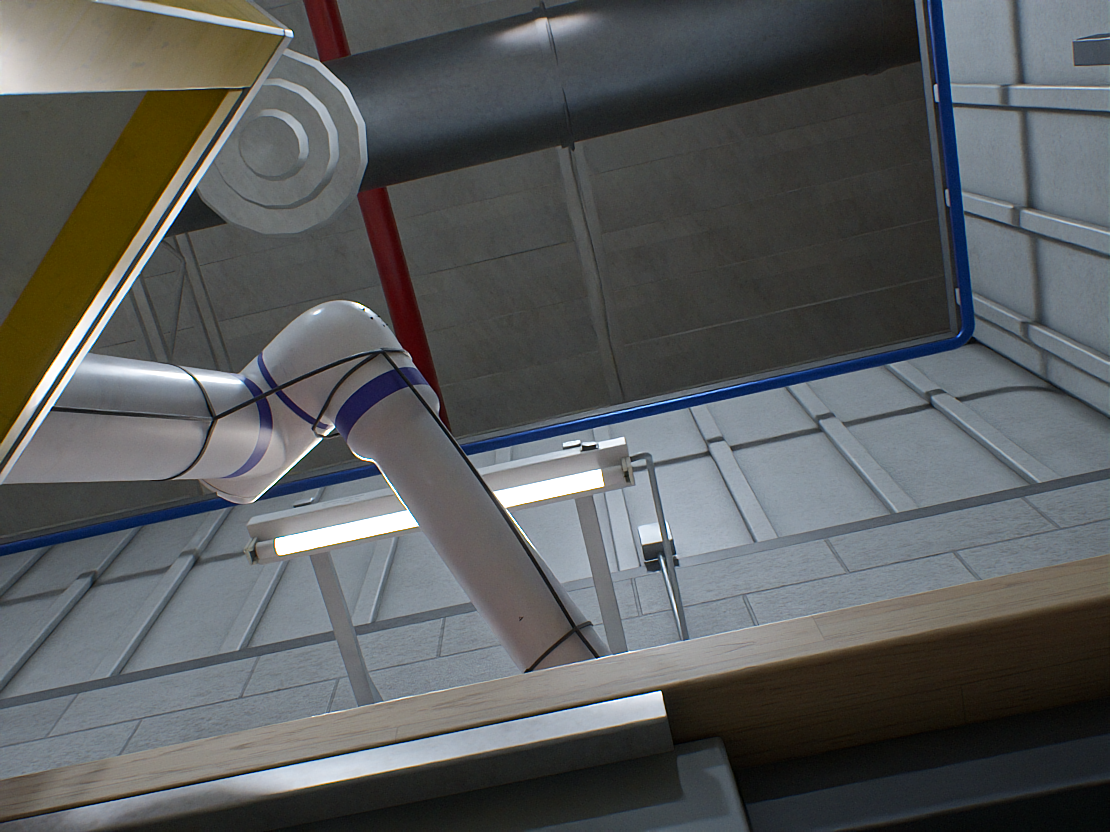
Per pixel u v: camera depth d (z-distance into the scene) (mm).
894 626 540
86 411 866
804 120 5274
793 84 3956
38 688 2429
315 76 3531
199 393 1046
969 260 3099
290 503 3257
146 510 3416
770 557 2171
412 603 2412
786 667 532
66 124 403
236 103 401
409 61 3862
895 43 3840
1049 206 2524
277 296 5522
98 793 560
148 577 2935
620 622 1765
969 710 540
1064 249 2495
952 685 535
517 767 536
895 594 1930
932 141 3103
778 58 3827
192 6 293
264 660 2244
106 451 920
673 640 1953
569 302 5502
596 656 1026
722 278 5471
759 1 3759
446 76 3827
